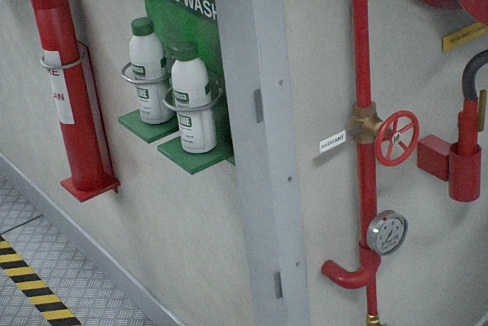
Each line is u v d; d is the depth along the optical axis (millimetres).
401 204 1937
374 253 1797
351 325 1991
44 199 3166
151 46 1898
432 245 2055
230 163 1978
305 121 1687
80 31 2378
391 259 1987
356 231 1885
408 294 2070
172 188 2278
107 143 2517
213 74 1863
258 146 1674
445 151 1844
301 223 1772
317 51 1640
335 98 1710
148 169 2356
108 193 2663
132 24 1891
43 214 3246
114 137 2463
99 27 2270
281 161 1680
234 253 2130
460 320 2234
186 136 1853
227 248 2151
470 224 2110
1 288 2935
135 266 2711
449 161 1818
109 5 2174
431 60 1825
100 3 2211
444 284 2138
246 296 2165
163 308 2624
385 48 1738
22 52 2811
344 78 1704
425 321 2149
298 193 1737
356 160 1806
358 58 1597
